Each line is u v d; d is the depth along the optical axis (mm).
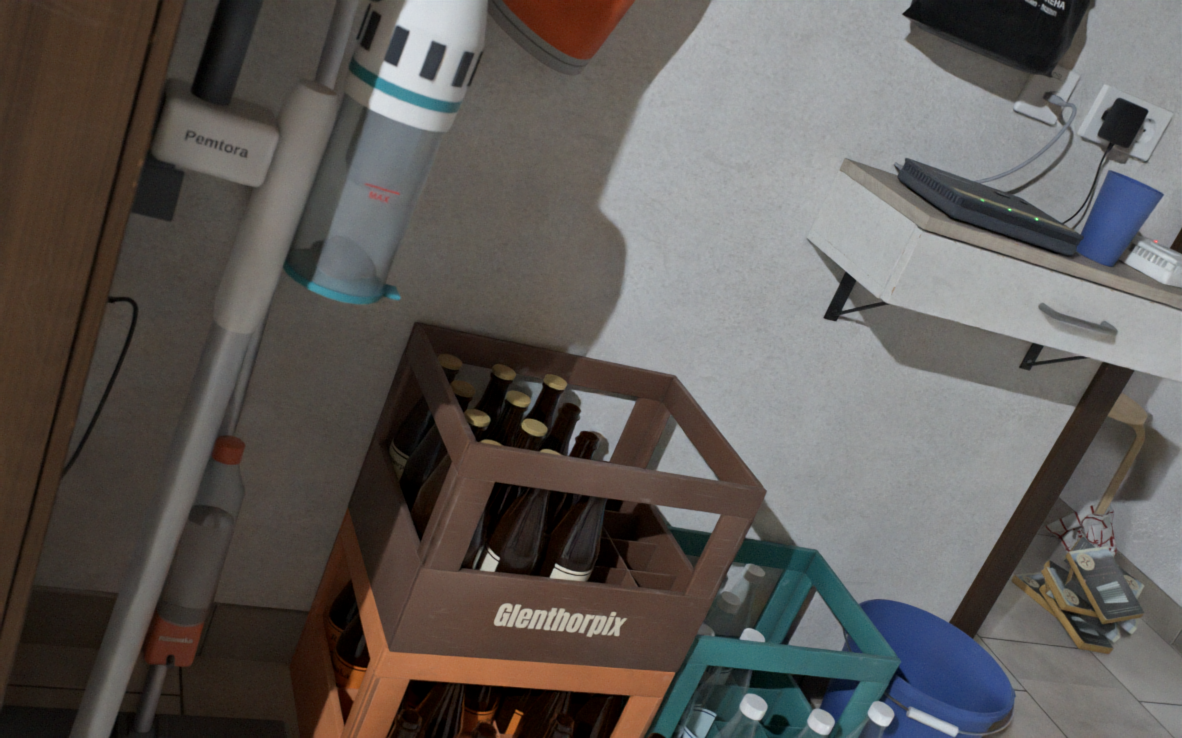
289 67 1395
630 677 1583
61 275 769
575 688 1560
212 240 1460
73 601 1617
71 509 1564
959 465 2056
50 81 714
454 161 1512
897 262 1553
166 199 943
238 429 1588
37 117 721
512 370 1611
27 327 777
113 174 750
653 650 1576
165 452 1570
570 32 1346
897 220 1566
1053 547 3356
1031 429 2072
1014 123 1762
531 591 1457
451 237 1559
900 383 1926
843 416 1919
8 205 739
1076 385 2057
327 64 1297
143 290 1461
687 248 1681
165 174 934
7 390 792
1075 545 2935
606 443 1793
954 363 1943
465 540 1387
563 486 1399
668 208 1642
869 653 1831
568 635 1512
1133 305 1700
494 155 1526
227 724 1599
